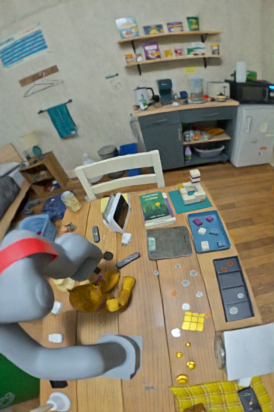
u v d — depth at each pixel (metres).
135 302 0.557
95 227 0.809
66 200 0.841
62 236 0.370
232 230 1.463
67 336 0.501
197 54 1.263
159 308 0.528
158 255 0.646
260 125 1.502
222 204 1.681
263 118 1.433
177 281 0.581
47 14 0.835
